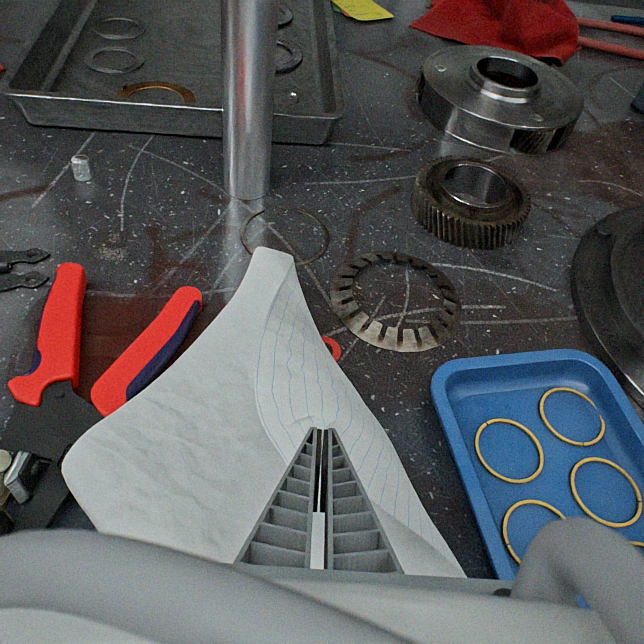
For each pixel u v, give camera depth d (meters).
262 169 0.470
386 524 0.307
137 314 0.392
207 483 0.306
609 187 0.565
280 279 0.403
